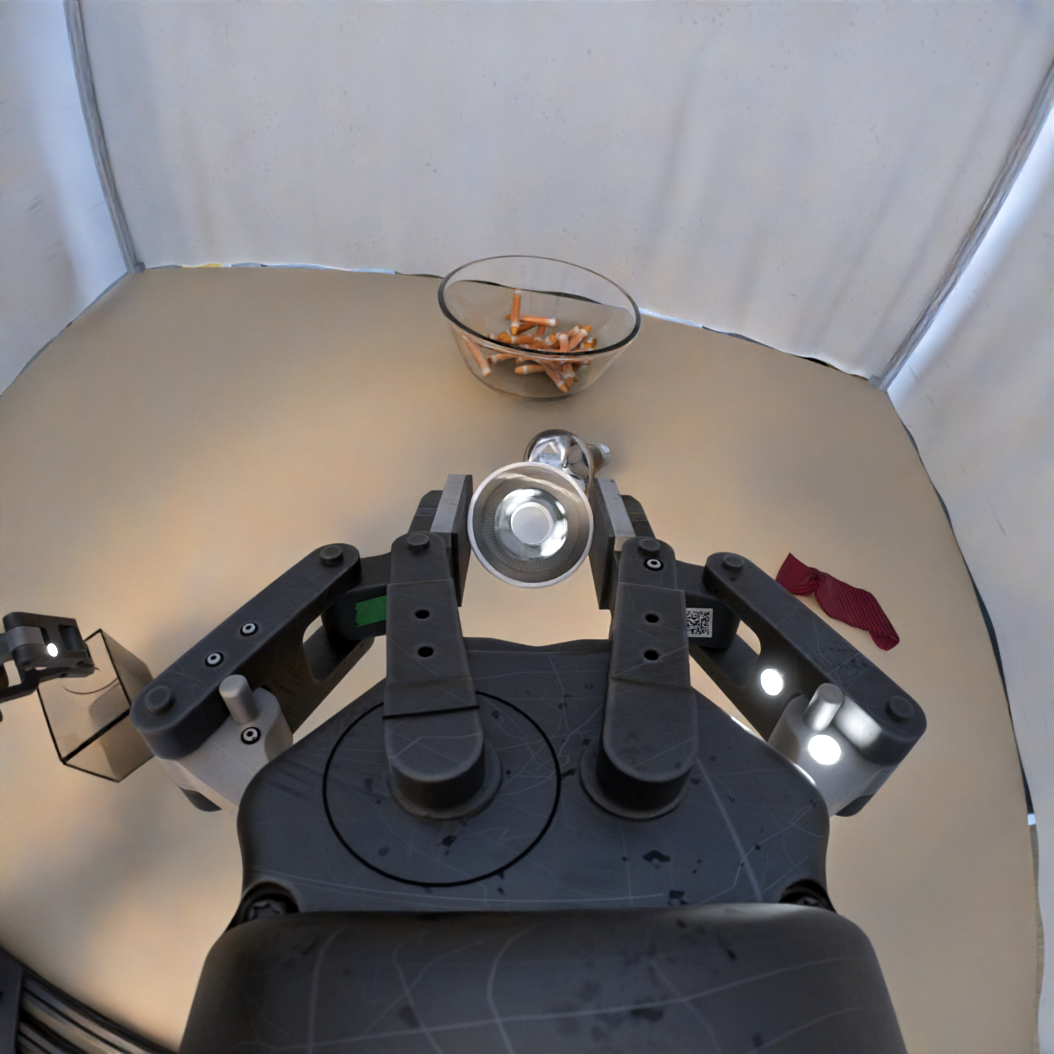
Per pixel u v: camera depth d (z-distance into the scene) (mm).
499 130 570
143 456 482
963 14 272
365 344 638
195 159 590
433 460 528
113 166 567
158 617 380
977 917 277
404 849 51
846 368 787
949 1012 221
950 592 518
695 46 434
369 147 600
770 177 561
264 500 470
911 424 715
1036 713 378
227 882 269
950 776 372
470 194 652
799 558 515
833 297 689
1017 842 321
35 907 205
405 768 52
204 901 256
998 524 500
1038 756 358
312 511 470
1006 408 495
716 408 651
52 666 177
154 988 203
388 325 671
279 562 433
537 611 440
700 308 769
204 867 271
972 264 545
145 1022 183
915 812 350
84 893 229
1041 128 328
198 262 753
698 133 537
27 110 353
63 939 199
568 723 69
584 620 441
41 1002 150
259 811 52
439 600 84
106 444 485
